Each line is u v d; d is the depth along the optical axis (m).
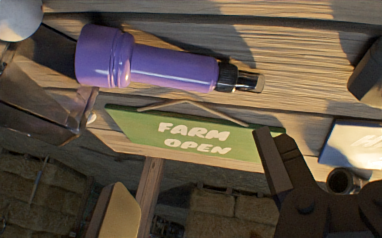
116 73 0.206
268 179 0.090
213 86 0.223
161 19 0.206
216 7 0.185
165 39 0.224
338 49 0.197
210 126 0.344
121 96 0.336
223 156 0.442
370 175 0.422
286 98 0.269
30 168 4.932
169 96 0.311
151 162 1.701
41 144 4.222
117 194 0.125
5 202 4.771
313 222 0.070
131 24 0.216
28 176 4.911
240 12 0.185
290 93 0.260
